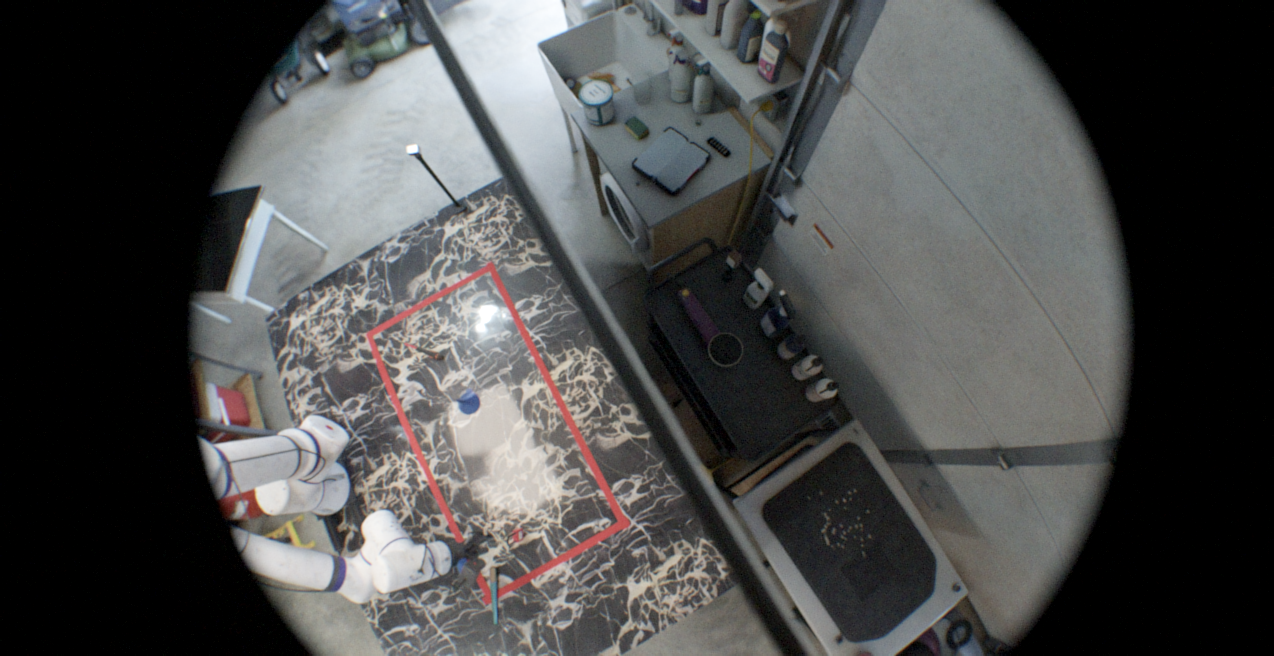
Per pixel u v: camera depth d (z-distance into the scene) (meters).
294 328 1.604
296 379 1.546
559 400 1.526
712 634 2.025
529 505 1.428
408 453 1.473
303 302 1.636
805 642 0.438
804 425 1.490
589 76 2.221
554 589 1.353
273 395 2.354
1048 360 1.004
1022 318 1.027
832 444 1.569
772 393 1.543
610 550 1.389
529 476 1.454
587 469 1.461
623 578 1.364
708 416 1.865
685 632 2.029
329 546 2.121
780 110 1.529
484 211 1.741
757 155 1.755
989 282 1.075
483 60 3.063
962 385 1.377
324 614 2.010
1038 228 0.864
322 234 2.657
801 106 1.372
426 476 1.451
